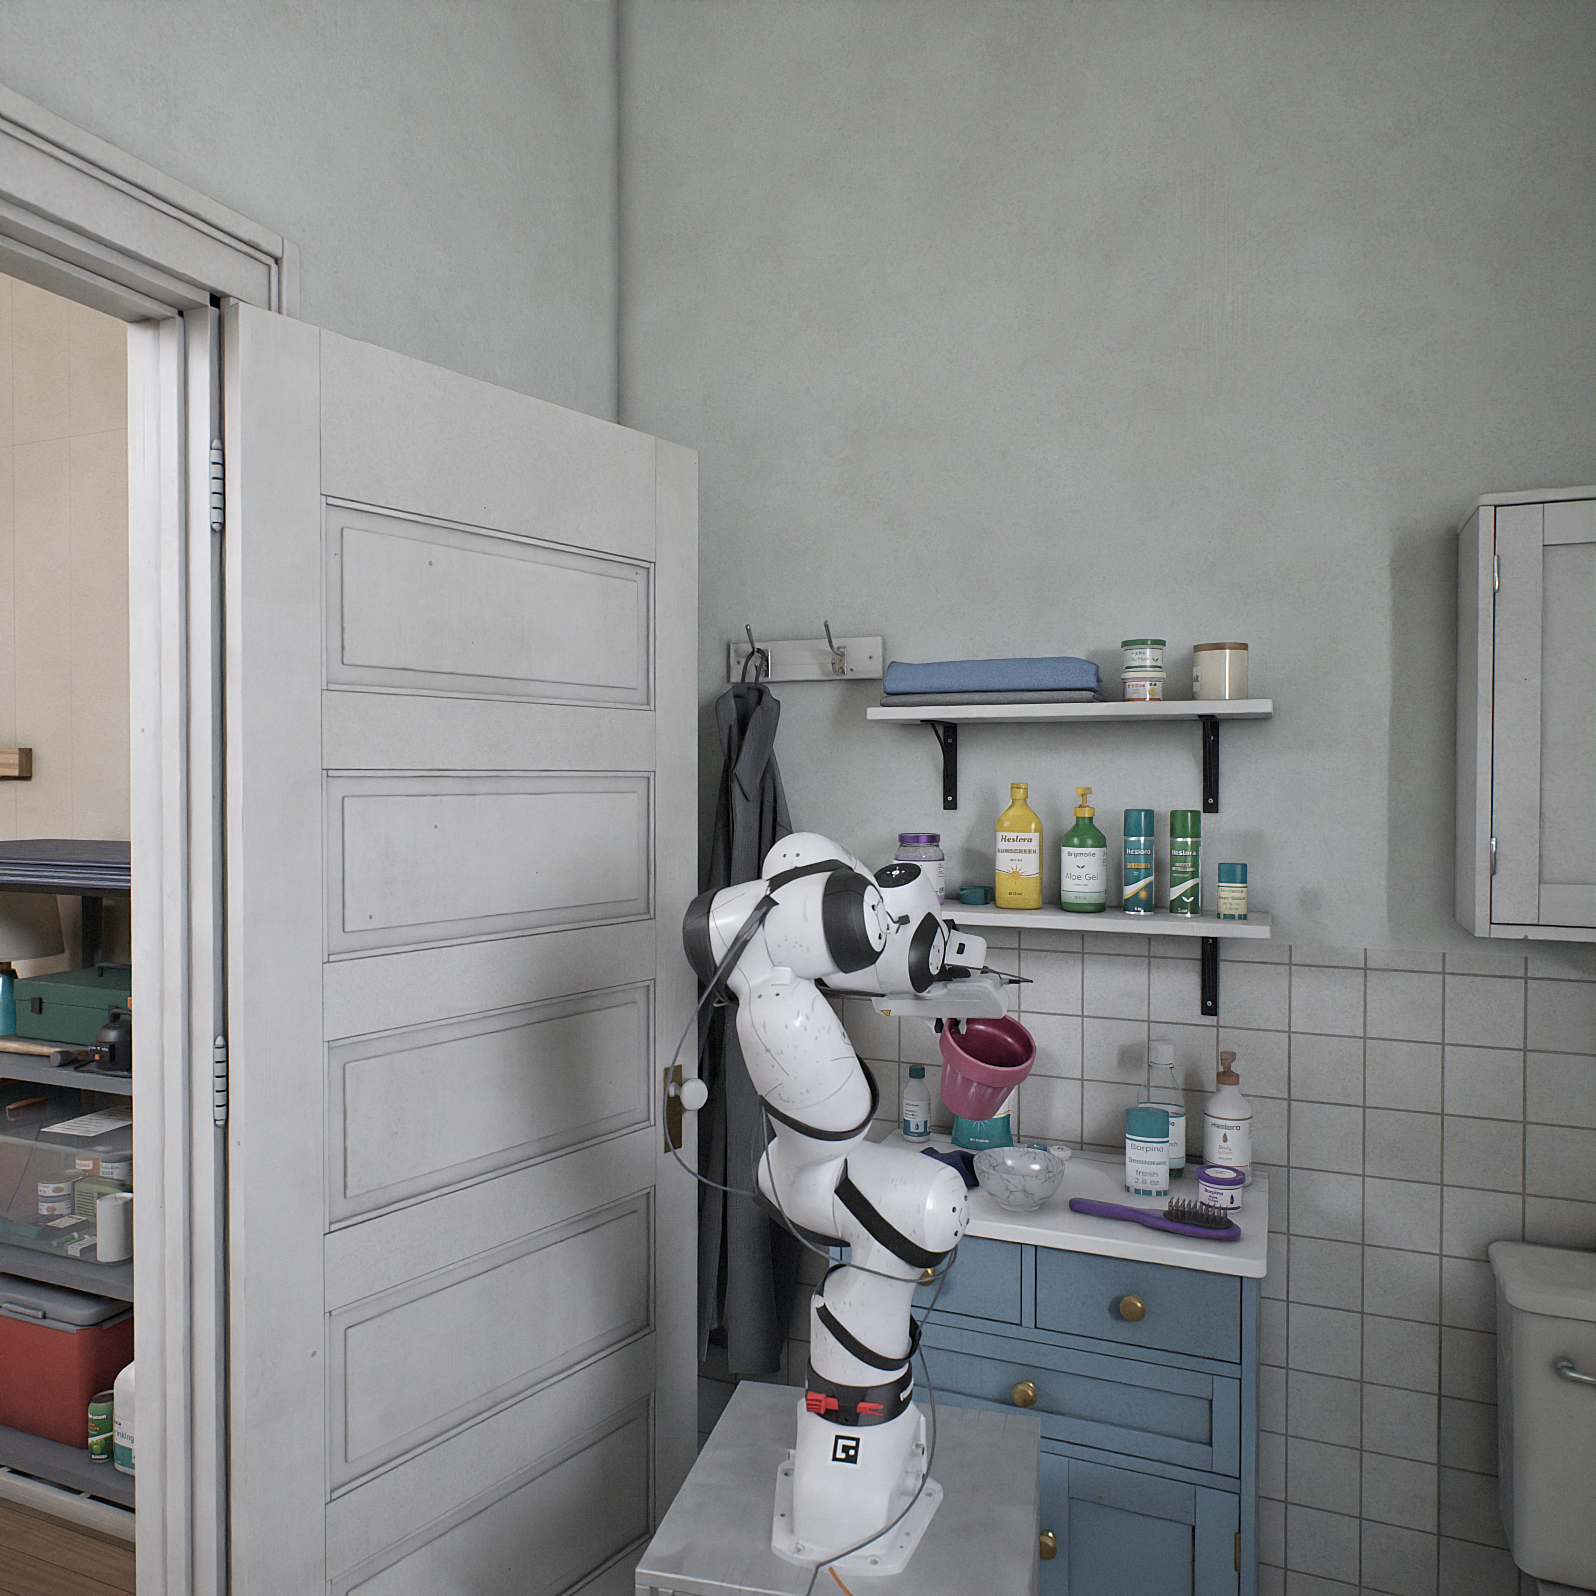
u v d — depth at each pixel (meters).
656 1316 2.016
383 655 1.592
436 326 1.843
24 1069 2.408
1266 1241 1.611
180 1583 1.483
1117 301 1.985
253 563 1.441
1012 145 2.048
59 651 2.963
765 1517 1.287
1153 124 1.960
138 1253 1.520
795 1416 1.491
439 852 1.666
